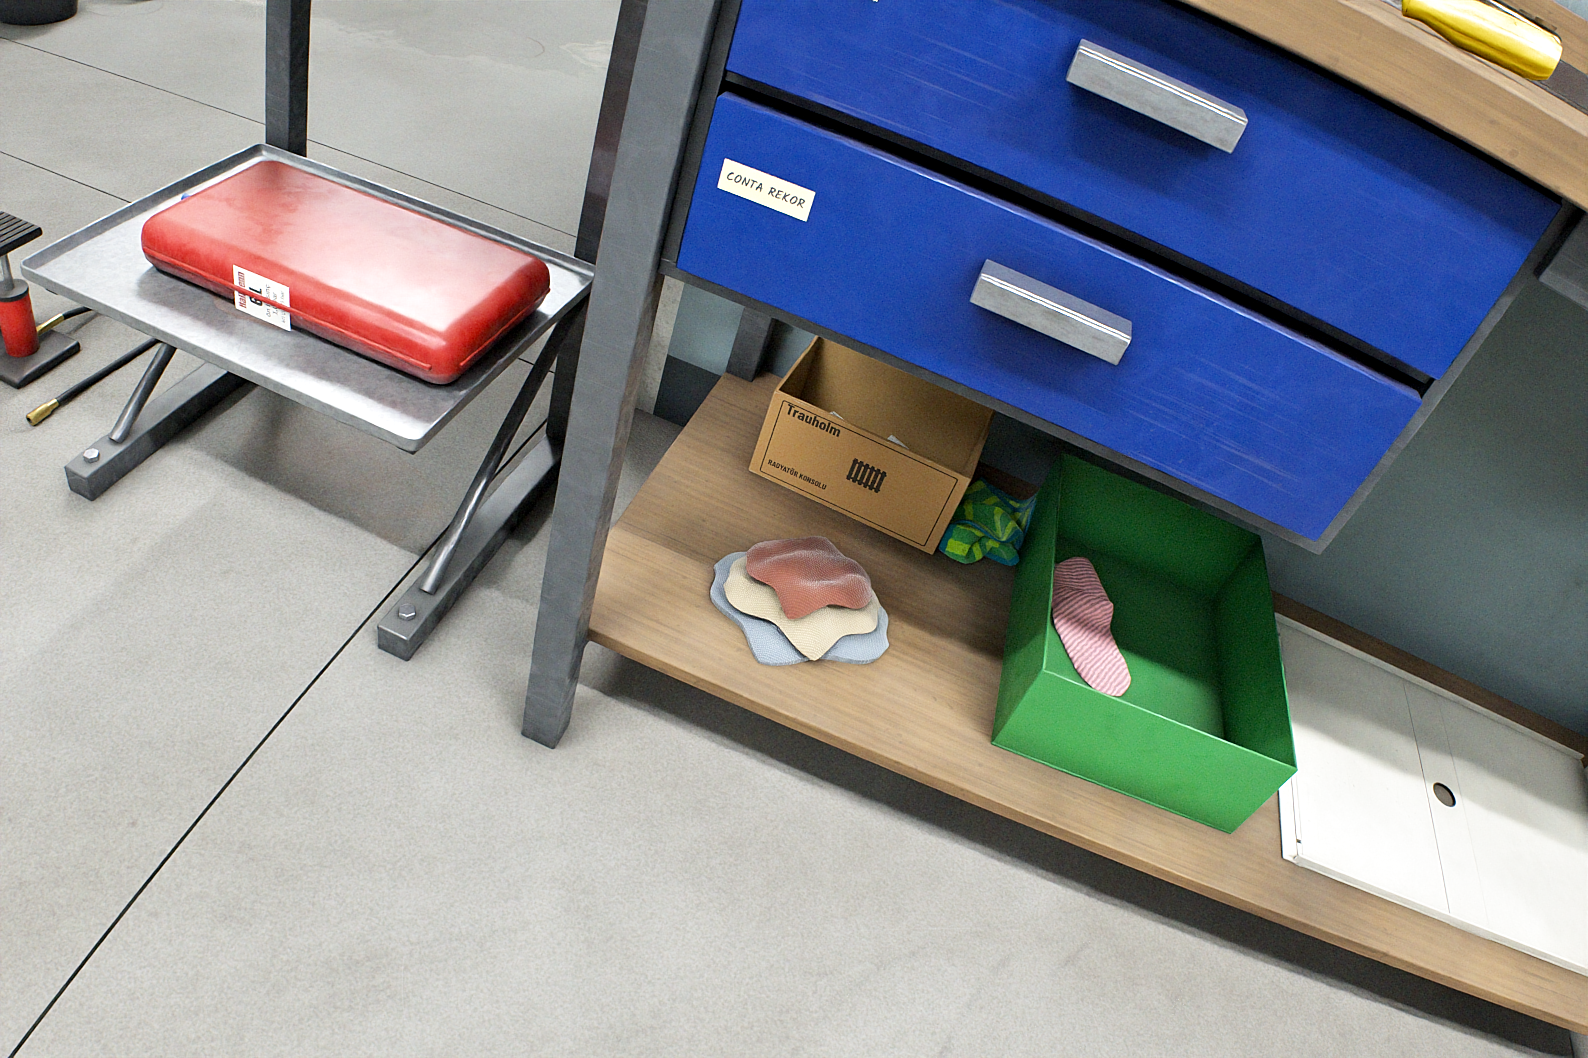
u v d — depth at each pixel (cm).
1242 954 106.9
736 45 55.3
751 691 95.7
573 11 286.0
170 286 93.5
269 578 108.1
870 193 58.6
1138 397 61.3
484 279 97.7
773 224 61.6
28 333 117.5
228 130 180.3
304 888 84.6
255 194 98.6
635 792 102.4
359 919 84.2
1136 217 54.7
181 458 116.9
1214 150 51.1
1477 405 110.9
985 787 94.8
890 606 109.6
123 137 169.0
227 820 86.7
